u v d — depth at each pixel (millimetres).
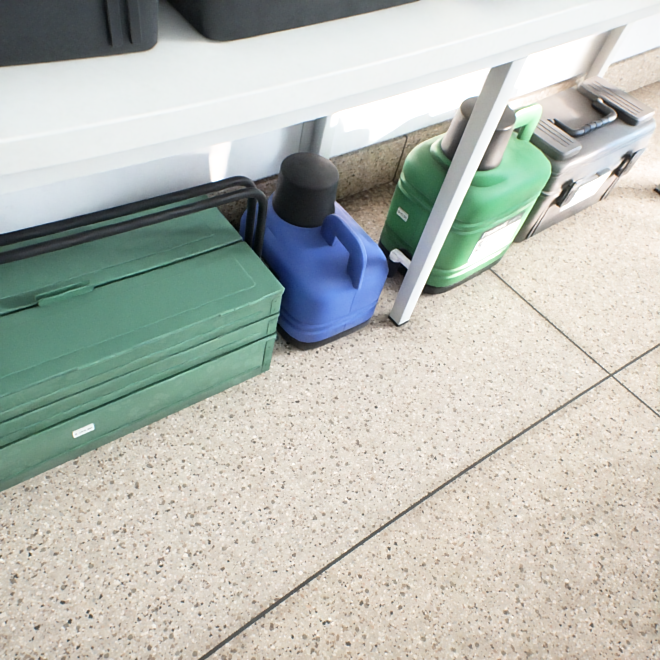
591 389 1049
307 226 928
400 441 922
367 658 740
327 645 740
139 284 775
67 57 462
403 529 840
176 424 876
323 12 559
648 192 1425
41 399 696
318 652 734
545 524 883
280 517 820
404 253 1095
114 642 707
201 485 828
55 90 444
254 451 871
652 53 1604
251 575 771
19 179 451
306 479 859
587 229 1312
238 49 520
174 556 769
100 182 868
